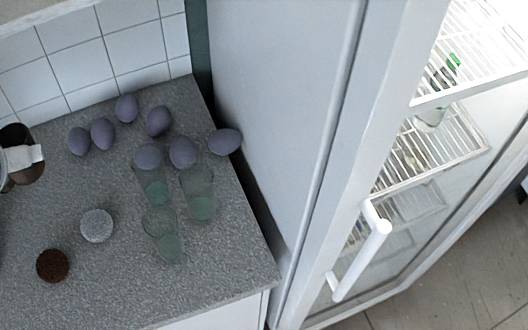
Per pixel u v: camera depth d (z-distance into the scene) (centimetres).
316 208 66.9
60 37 89.3
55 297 83.7
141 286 86.0
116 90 110.1
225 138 98.2
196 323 108.5
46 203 95.2
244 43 75.3
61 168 100.2
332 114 51.6
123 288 85.6
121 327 81.3
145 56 104.9
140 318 82.4
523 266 181.0
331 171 56.5
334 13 41.7
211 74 120.7
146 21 96.3
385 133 46.2
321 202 63.9
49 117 107.2
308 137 60.6
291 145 68.9
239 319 122.1
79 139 98.0
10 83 92.6
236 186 98.5
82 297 84.1
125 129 106.4
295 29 52.4
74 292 84.5
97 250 89.7
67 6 54.0
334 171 55.5
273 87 68.1
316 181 64.8
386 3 32.8
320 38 46.7
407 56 36.0
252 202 114.7
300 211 75.5
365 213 59.3
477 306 171.9
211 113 134.7
